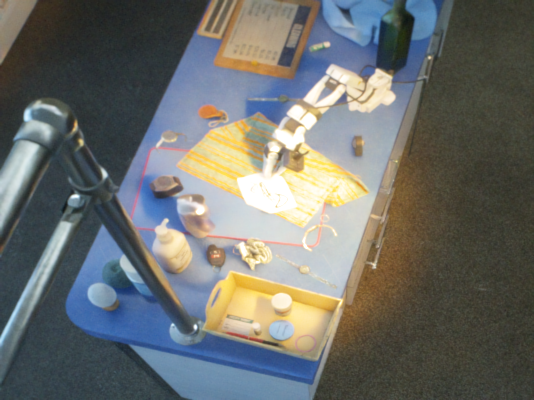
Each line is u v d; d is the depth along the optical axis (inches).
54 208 108.92
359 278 100.80
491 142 114.34
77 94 115.61
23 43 118.60
